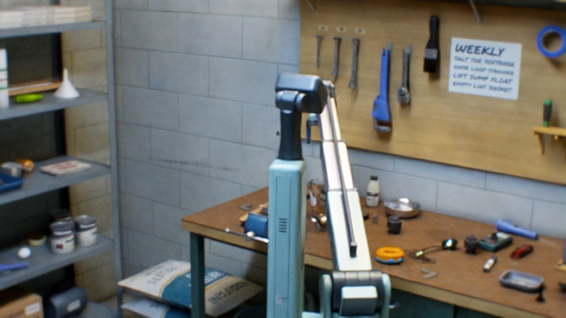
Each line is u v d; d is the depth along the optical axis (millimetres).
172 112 3896
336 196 2304
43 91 3542
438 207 3136
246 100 3602
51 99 3397
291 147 1902
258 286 3717
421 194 3169
